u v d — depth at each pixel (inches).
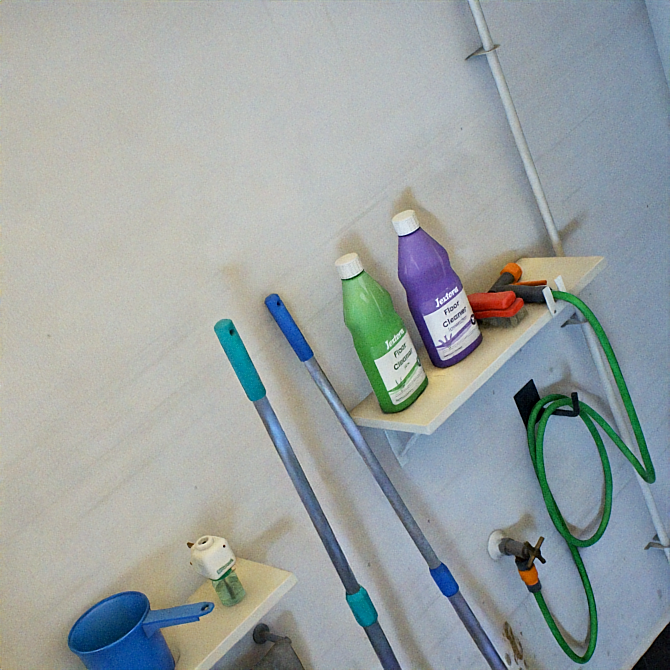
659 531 101.80
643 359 101.35
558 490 95.76
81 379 68.71
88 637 69.09
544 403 91.96
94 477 69.67
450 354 80.50
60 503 68.44
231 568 71.17
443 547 88.11
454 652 89.55
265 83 75.32
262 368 76.68
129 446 70.97
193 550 70.90
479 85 87.04
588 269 84.73
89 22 67.63
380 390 78.03
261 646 78.19
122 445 70.67
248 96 74.59
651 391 102.34
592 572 99.06
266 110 75.50
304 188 77.80
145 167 70.39
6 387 65.93
